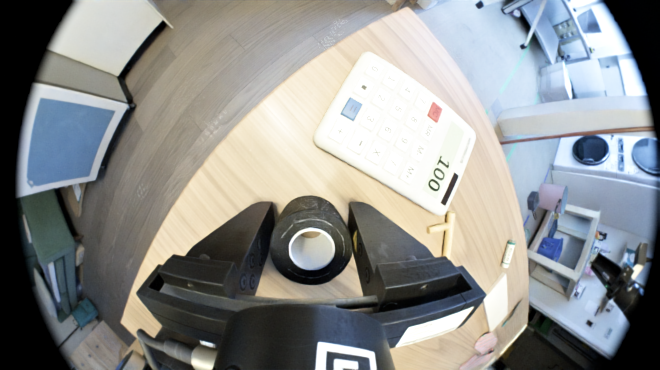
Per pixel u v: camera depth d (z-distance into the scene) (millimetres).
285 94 144
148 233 772
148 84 644
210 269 57
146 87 643
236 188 149
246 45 739
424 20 862
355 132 143
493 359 353
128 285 759
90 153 413
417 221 182
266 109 143
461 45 929
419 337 58
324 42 807
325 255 127
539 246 1266
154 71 638
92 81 271
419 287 60
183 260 58
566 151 1189
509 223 219
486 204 200
